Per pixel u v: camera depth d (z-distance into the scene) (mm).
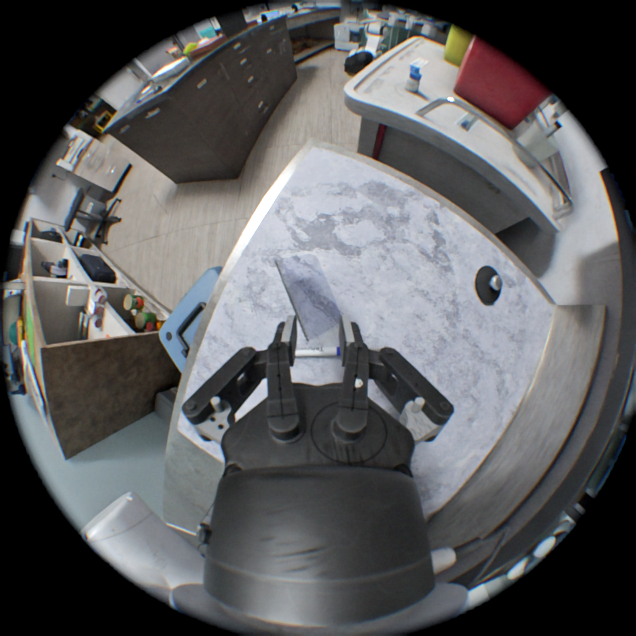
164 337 682
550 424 160
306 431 81
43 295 336
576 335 166
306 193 248
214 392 94
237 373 108
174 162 890
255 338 258
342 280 250
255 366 123
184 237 1214
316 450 73
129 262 1251
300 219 250
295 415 78
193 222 1207
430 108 171
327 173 245
